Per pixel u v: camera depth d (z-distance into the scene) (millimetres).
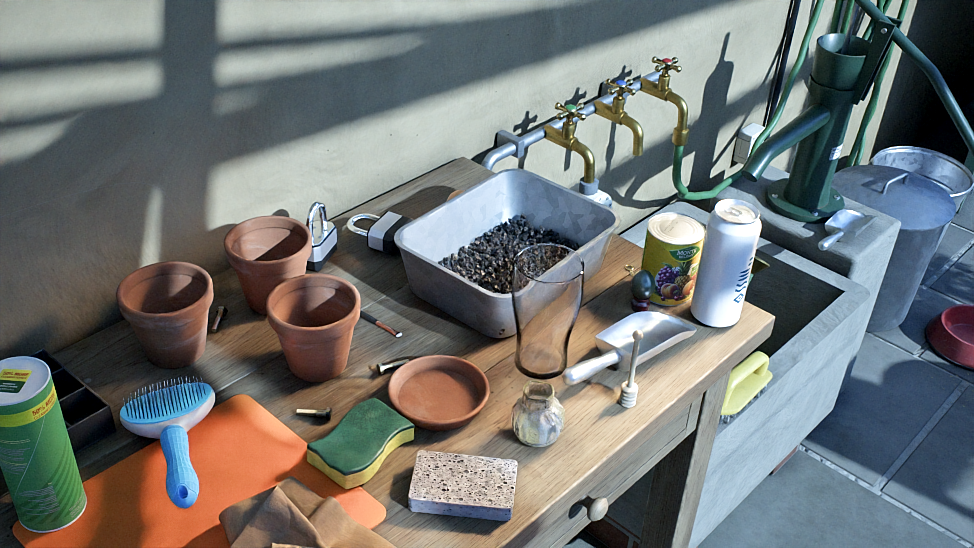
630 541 2046
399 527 1058
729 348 1313
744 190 2313
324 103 1421
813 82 2089
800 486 2270
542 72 1770
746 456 1919
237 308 1338
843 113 2100
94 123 1170
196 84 1250
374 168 1558
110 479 1090
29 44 1073
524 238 1466
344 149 1491
